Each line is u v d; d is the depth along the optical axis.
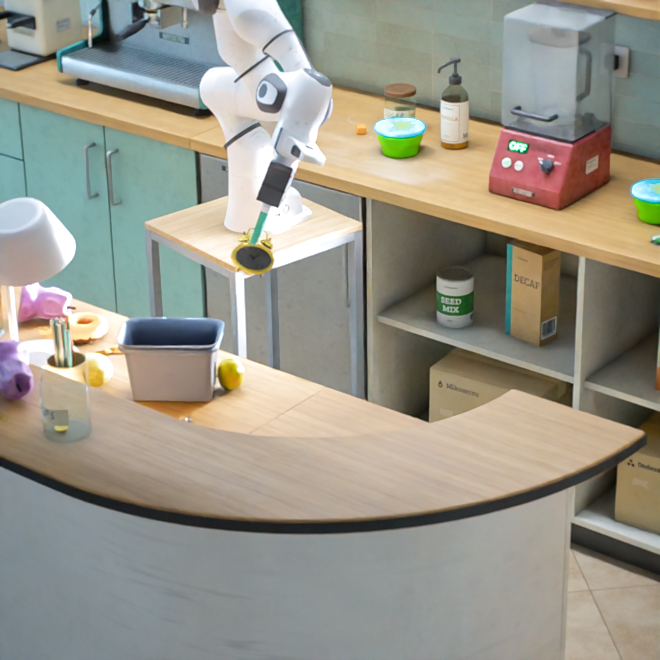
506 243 5.551
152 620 3.604
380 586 3.473
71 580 3.717
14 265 3.891
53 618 3.801
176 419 3.544
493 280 5.426
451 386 5.170
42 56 6.016
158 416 3.556
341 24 5.673
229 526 3.236
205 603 3.524
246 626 3.518
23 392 3.606
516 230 4.749
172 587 3.542
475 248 5.555
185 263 5.584
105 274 5.827
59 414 3.442
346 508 3.246
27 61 5.973
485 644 3.618
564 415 3.532
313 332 5.354
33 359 4.080
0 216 3.920
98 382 3.963
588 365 4.858
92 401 3.615
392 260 5.225
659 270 4.523
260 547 3.437
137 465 3.392
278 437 3.475
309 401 3.922
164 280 5.668
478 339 5.084
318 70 5.793
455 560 3.500
